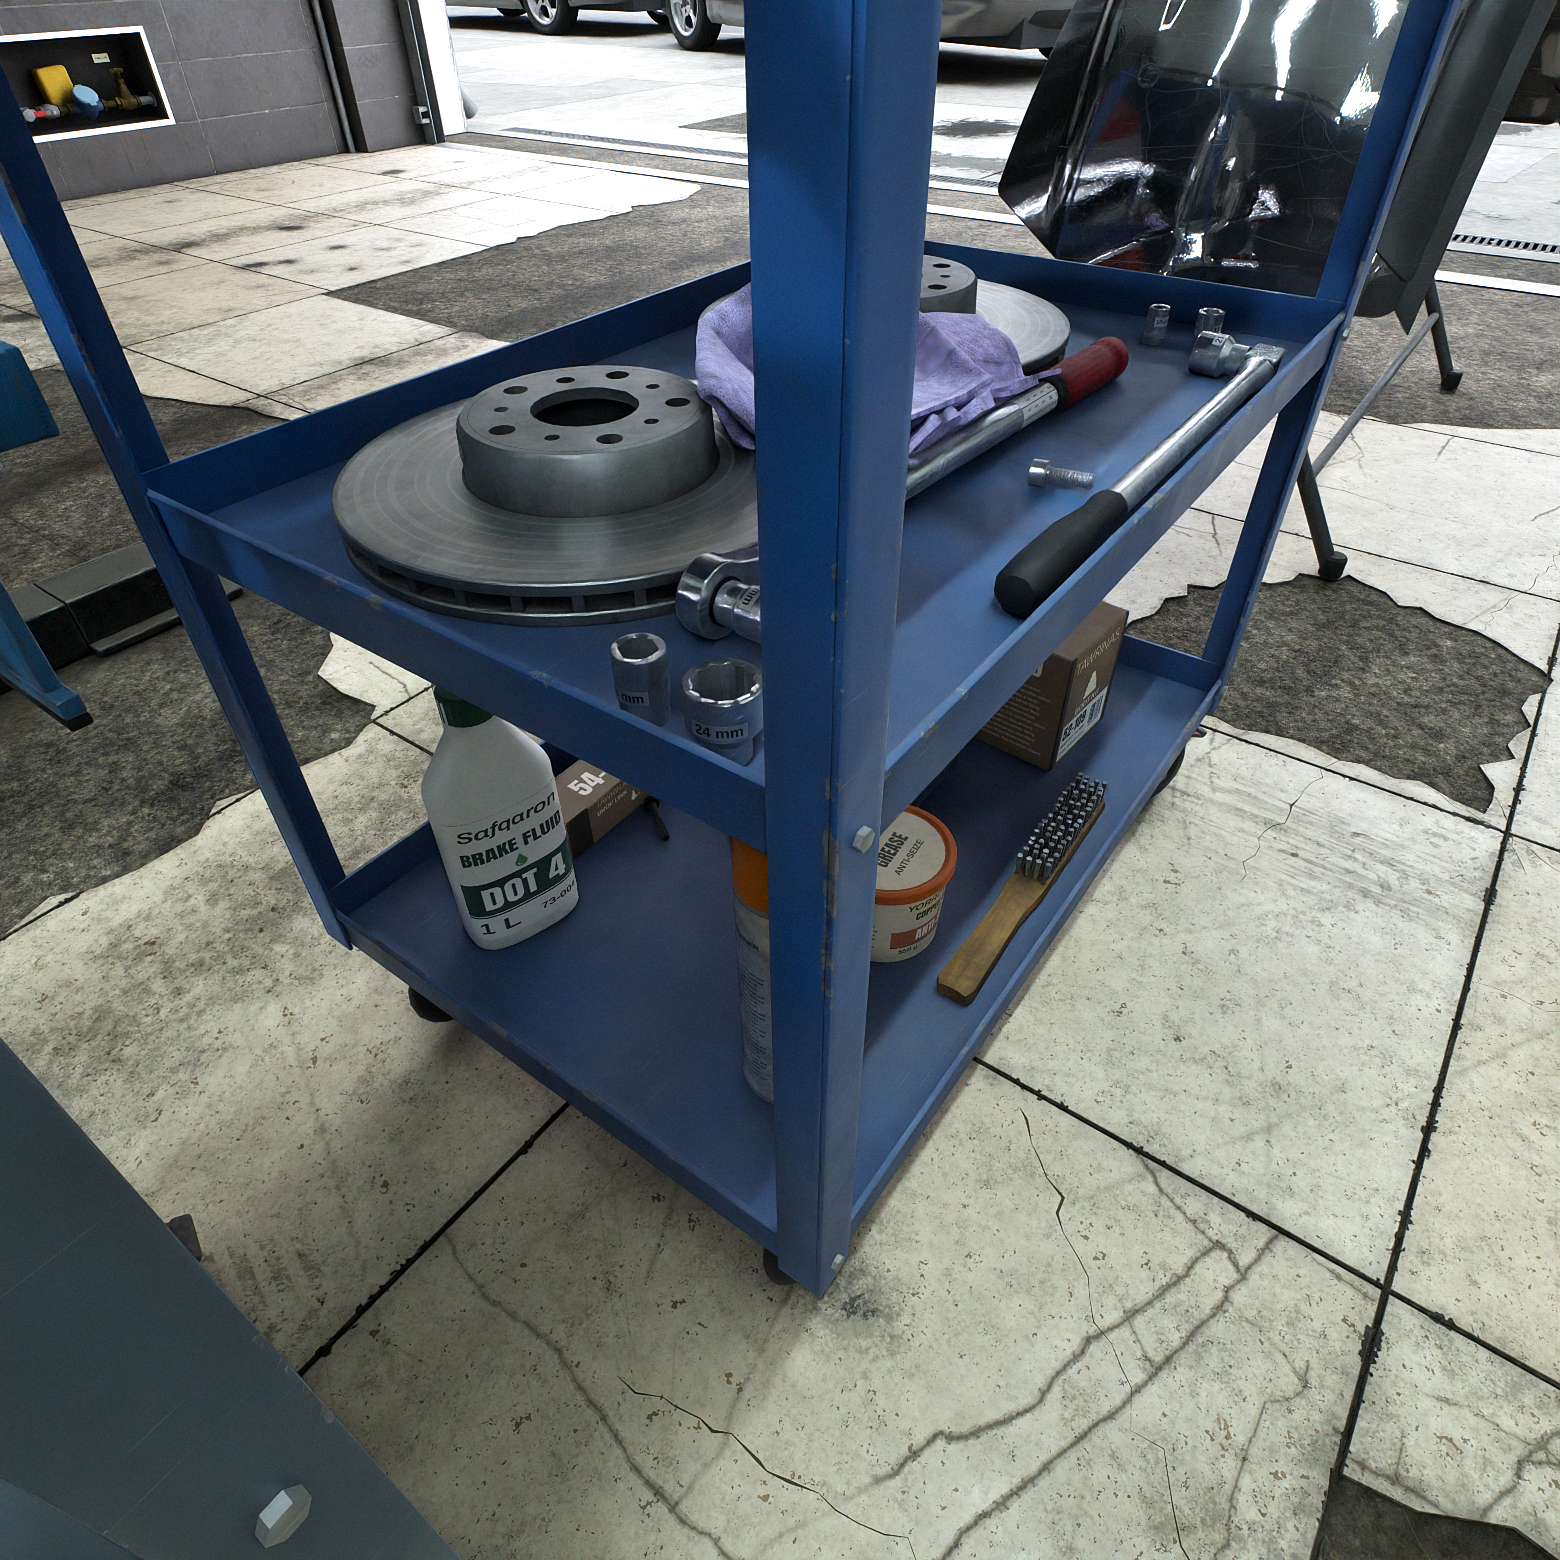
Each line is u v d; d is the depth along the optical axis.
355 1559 0.222
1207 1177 0.799
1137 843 1.090
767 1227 0.597
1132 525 0.516
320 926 1.013
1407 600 1.470
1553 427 1.969
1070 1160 0.812
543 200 3.730
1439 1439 0.660
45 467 1.912
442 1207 0.788
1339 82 1.013
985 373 0.661
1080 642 0.913
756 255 0.246
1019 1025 0.912
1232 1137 0.825
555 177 4.075
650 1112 0.700
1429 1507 0.631
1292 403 0.871
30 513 1.760
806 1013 0.431
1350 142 1.020
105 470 1.898
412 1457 0.659
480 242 3.238
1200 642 1.399
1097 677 0.964
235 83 4.140
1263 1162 0.808
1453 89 0.967
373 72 4.468
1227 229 1.102
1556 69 1.995
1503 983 0.941
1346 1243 0.758
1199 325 0.836
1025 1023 0.913
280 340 2.480
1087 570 0.481
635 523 0.557
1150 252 1.129
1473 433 1.941
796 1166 0.523
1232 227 1.098
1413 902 1.019
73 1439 0.144
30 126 3.789
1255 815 1.121
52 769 1.216
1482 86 0.965
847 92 0.212
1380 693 1.301
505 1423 0.673
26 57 3.705
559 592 0.509
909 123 0.227
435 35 4.733
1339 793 1.148
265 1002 0.942
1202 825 1.110
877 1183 0.618
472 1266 0.753
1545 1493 0.636
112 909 1.034
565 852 0.804
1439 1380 0.686
